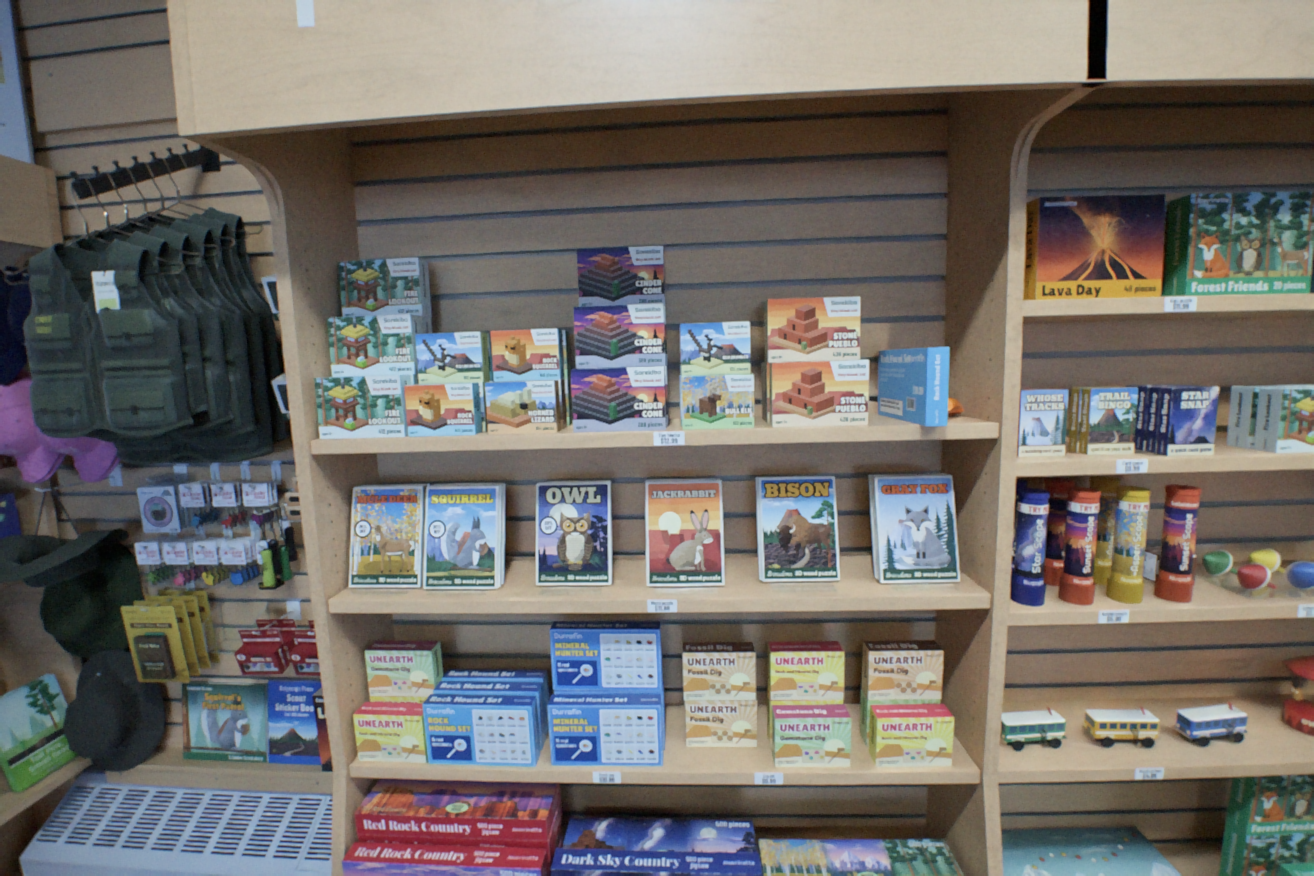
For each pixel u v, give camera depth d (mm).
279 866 1391
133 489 1511
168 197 1406
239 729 1542
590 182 1090
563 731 1022
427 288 1066
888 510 1005
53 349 1093
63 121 1376
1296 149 1011
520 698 1039
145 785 1557
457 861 988
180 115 741
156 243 1113
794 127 1057
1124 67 671
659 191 1085
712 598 964
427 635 1226
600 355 984
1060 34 671
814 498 1029
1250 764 948
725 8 689
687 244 1100
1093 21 667
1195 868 1130
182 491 1414
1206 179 1027
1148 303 865
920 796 1211
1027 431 941
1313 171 1014
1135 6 662
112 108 1366
